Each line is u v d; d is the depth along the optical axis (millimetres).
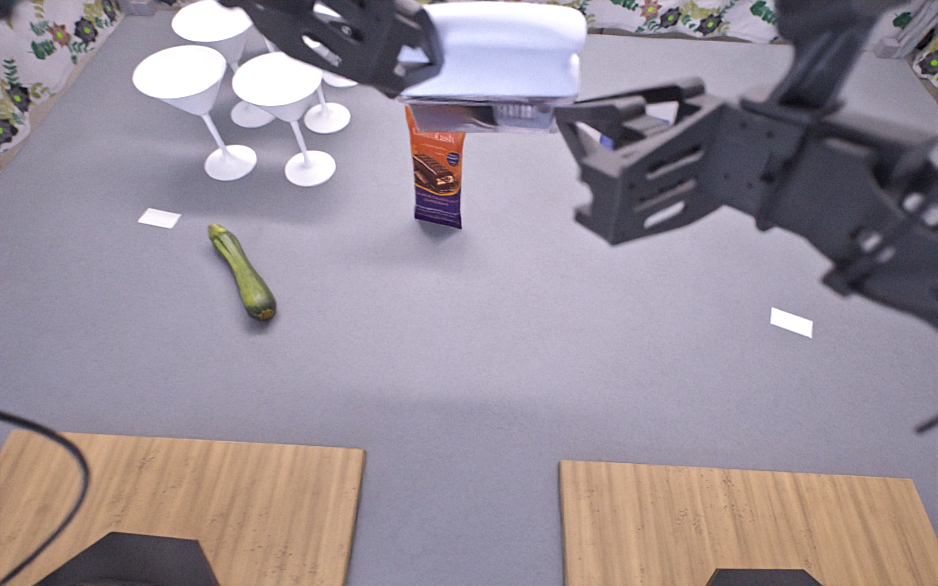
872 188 160
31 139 770
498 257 673
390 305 626
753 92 196
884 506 497
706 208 245
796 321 631
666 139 192
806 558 470
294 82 656
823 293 657
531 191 742
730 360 599
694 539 476
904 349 615
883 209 160
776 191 198
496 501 503
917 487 524
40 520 467
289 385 564
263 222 693
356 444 530
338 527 472
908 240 157
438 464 521
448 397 562
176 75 649
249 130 797
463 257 671
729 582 449
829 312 641
